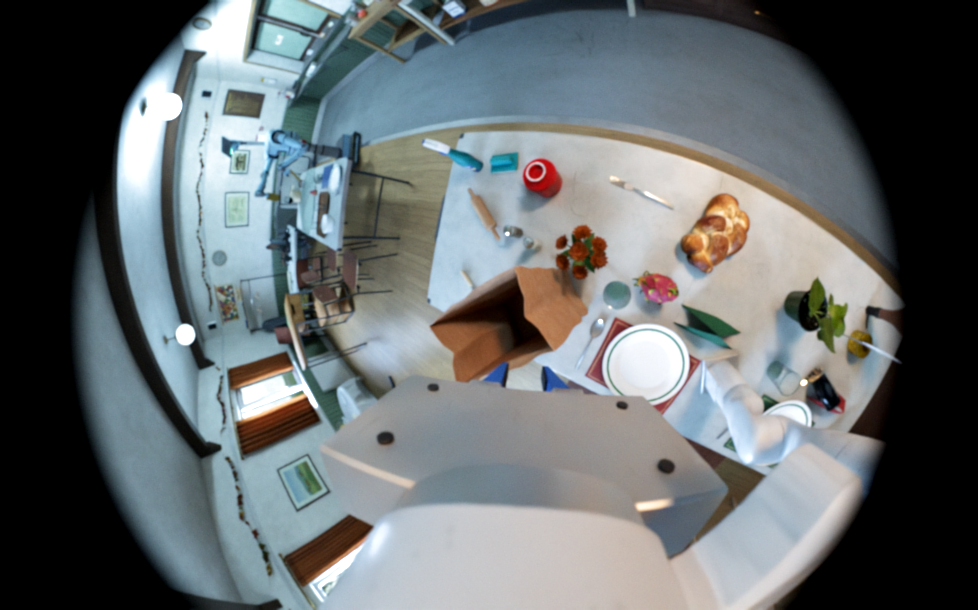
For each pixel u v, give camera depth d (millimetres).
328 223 1420
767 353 334
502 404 97
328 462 54
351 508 57
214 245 2469
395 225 2173
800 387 260
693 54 467
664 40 519
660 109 751
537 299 407
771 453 156
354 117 2365
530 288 389
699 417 475
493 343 639
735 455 396
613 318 594
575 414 88
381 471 51
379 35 1357
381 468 52
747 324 368
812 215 381
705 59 440
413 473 52
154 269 990
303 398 2782
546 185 534
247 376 2596
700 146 701
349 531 1477
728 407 299
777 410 300
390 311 2530
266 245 3378
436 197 1787
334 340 4111
